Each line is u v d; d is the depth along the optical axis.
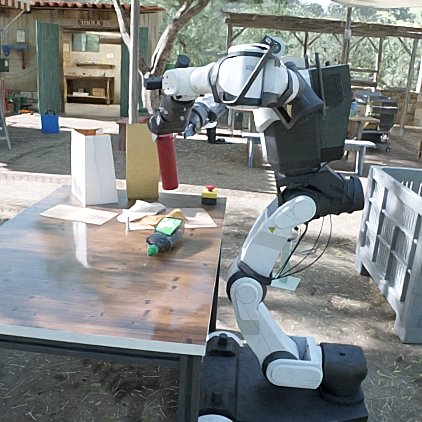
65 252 1.481
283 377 1.644
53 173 5.417
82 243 1.563
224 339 1.912
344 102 1.353
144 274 1.368
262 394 1.700
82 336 1.053
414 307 2.310
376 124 8.411
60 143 7.328
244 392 1.705
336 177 1.454
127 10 10.183
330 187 1.465
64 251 1.488
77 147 1.986
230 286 1.582
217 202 2.141
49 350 1.083
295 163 1.419
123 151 6.993
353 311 2.698
